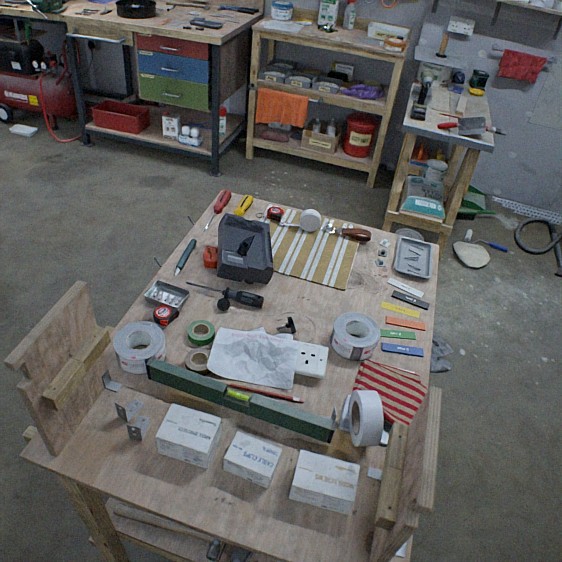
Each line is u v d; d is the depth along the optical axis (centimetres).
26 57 316.2
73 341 80.2
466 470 175.1
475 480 172.2
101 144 337.4
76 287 78.4
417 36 288.6
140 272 240.7
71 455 84.9
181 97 286.6
